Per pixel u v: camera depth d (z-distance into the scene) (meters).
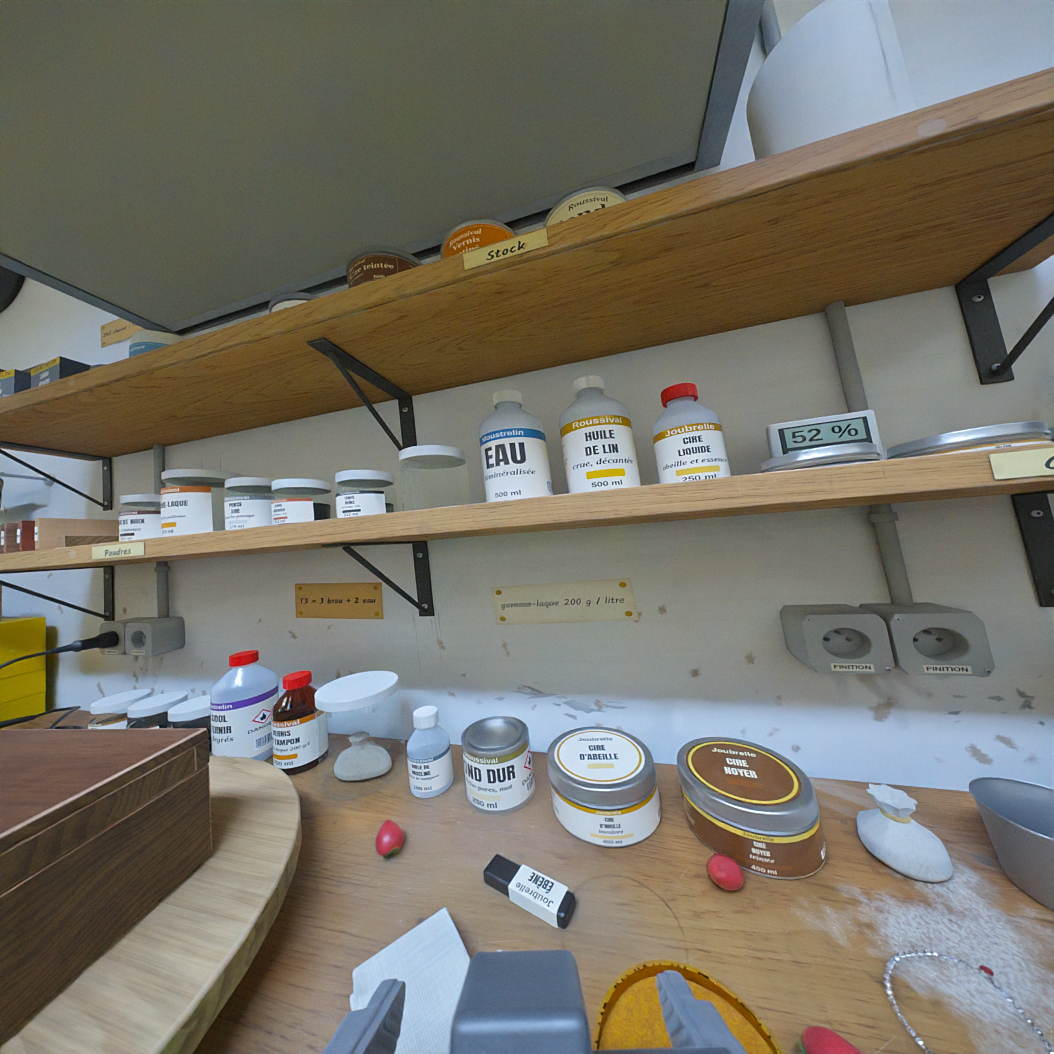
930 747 0.353
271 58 0.320
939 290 0.373
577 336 0.413
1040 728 0.332
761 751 0.334
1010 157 0.238
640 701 0.429
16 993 0.163
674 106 0.378
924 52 0.389
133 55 0.312
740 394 0.419
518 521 0.280
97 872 0.193
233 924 0.204
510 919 0.245
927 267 0.339
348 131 0.379
